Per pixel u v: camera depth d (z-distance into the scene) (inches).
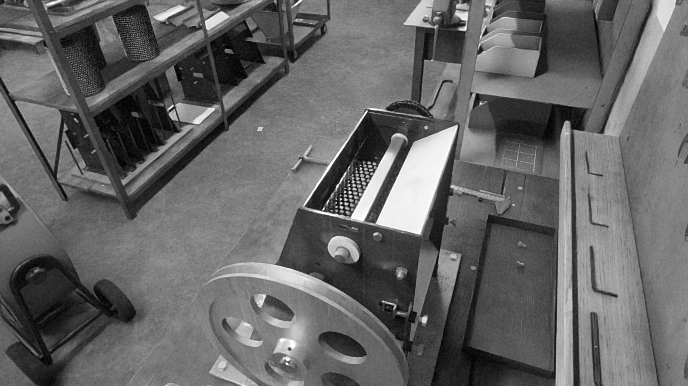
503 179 46.38
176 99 124.11
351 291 24.16
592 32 57.74
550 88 46.29
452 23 79.80
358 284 23.56
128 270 83.80
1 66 158.80
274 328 22.68
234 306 22.76
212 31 106.71
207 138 118.44
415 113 29.74
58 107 80.12
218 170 107.32
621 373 19.44
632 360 19.89
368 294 23.78
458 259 37.65
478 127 59.55
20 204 59.33
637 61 37.57
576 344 20.56
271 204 44.24
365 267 22.48
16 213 58.80
